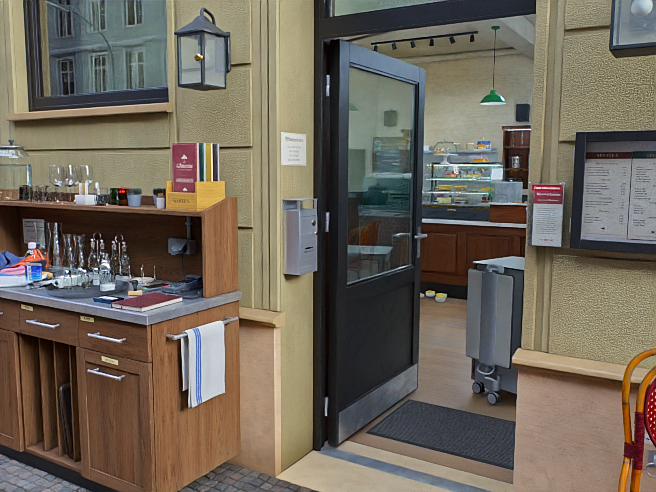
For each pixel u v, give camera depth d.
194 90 3.013
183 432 2.637
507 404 3.888
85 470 2.723
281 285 2.894
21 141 3.768
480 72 9.059
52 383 2.960
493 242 6.808
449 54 9.189
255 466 3.018
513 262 3.994
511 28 6.607
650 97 2.011
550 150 2.196
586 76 2.103
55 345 2.835
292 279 2.970
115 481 2.623
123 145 3.309
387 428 3.502
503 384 3.894
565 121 2.152
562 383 2.220
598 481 2.190
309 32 2.952
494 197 6.834
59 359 2.858
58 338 2.727
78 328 2.650
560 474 2.257
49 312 2.742
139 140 3.243
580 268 2.175
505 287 3.709
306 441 3.182
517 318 3.776
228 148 2.951
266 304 2.923
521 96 8.793
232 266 2.842
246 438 3.030
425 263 7.251
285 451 3.019
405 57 9.569
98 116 3.389
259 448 2.993
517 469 2.339
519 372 2.297
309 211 2.884
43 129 3.647
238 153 2.911
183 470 2.653
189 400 2.555
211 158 2.781
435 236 7.152
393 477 2.958
